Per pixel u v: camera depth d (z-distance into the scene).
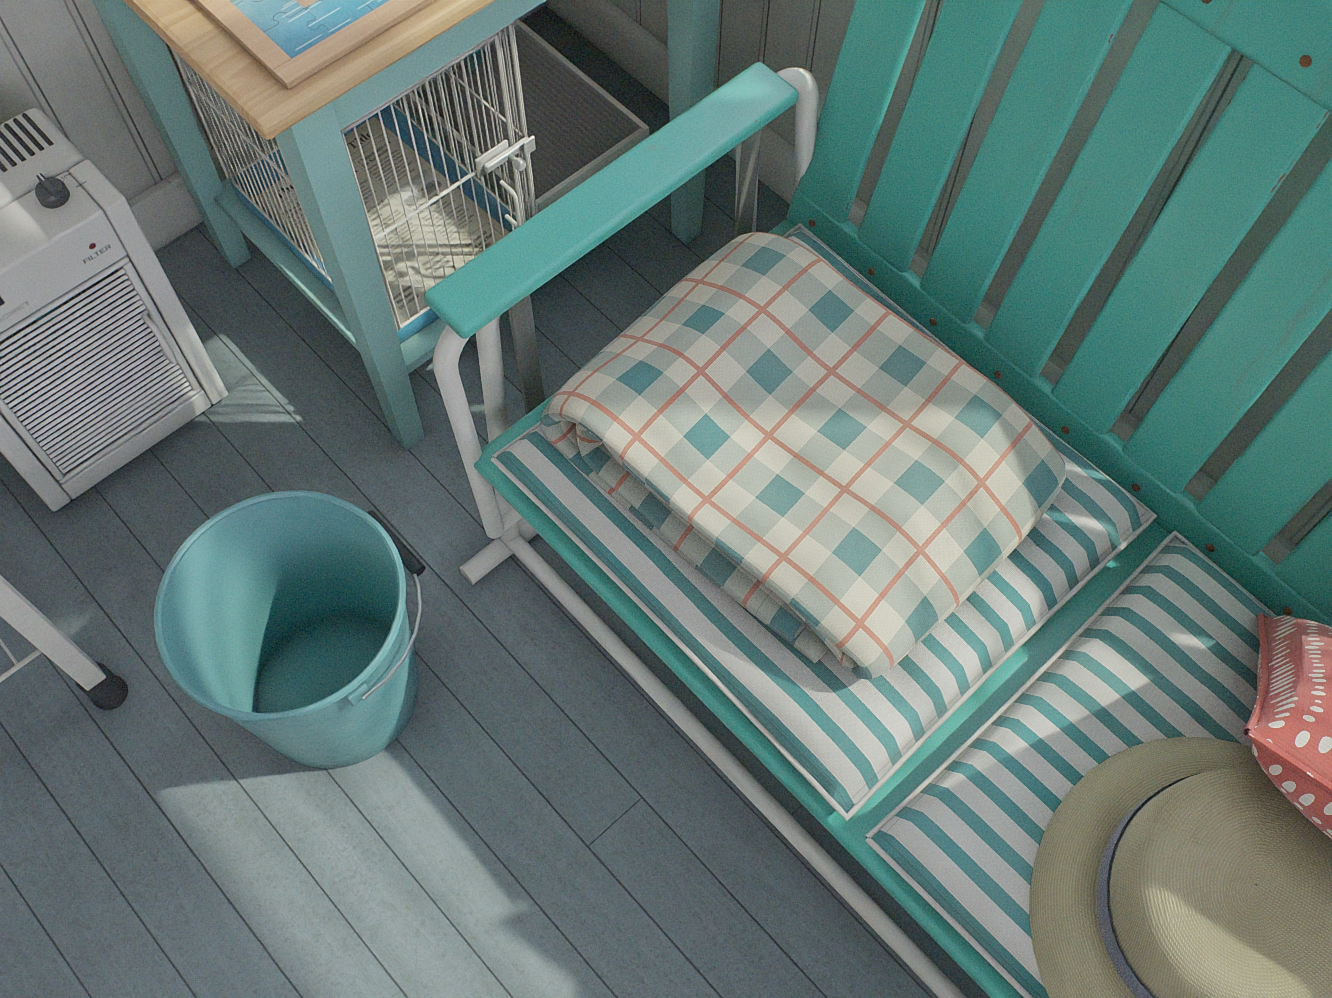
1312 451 1.099
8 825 1.469
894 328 1.196
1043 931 1.021
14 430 1.554
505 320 1.790
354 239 1.324
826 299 1.202
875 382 1.176
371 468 1.682
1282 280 1.041
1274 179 1.005
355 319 1.439
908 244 1.317
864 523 1.104
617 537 1.191
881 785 1.114
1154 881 0.937
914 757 1.153
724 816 1.479
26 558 1.621
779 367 1.175
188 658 1.347
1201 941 0.915
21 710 1.531
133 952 1.407
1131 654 1.139
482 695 1.543
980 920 1.046
